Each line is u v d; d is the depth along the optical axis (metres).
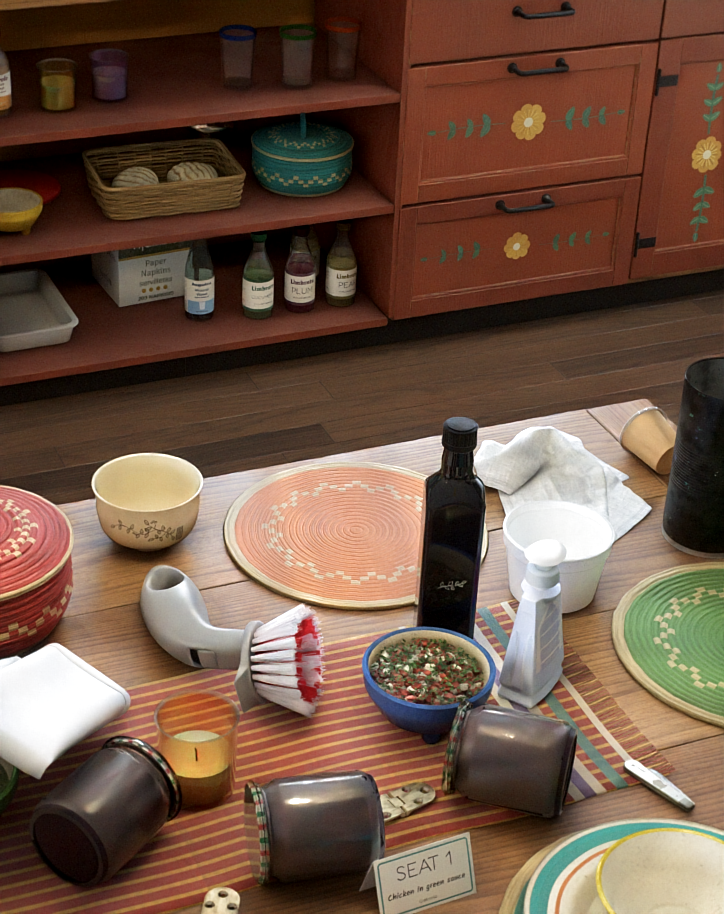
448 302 4.036
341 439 3.750
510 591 2.012
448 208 3.916
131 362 3.802
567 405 3.908
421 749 1.779
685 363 4.091
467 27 3.720
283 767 1.749
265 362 4.007
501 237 4.017
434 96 3.779
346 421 3.813
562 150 3.968
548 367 4.049
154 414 3.805
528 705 1.834
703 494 2.046
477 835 1.683
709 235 4.242
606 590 2.022
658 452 2.207
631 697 1.864
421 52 3.707
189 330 3.911
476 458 2.217
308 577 2.009
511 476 2.176
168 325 3.926
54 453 3.658
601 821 1.706
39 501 1.952
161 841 1.656
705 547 2.077
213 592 1.988
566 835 1.688
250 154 4.067
